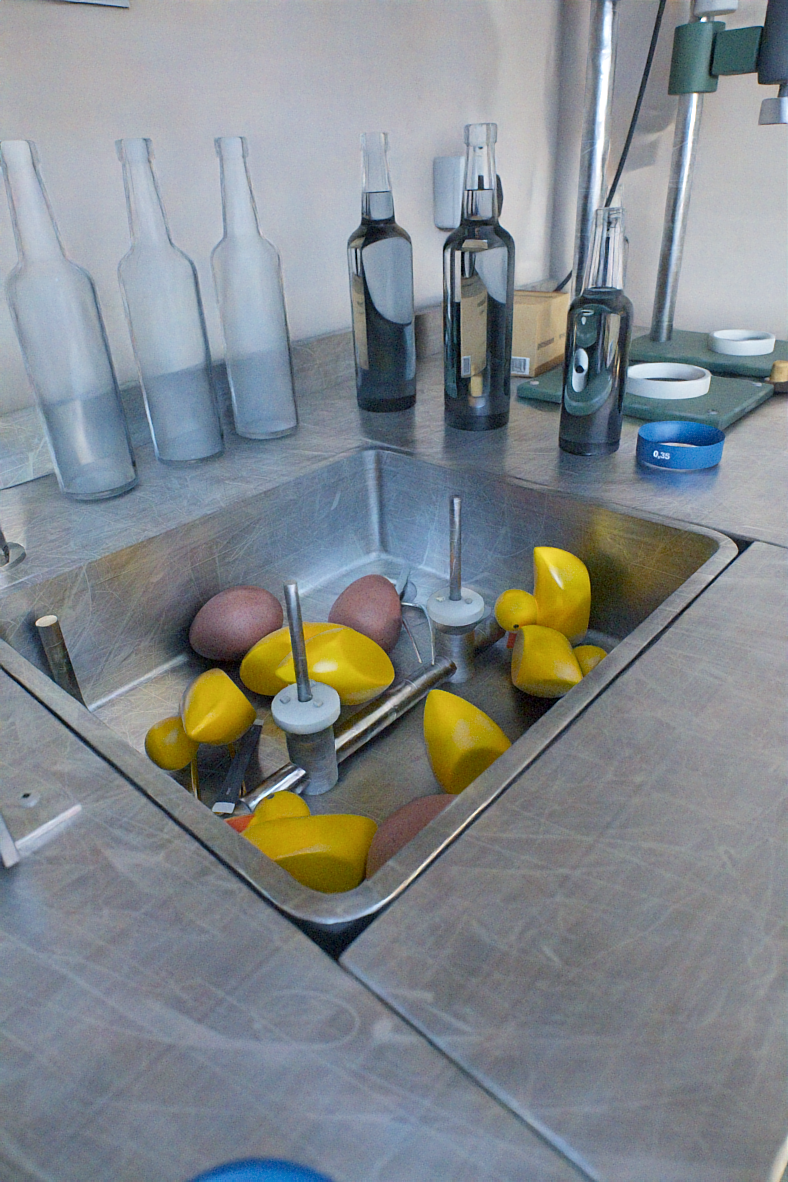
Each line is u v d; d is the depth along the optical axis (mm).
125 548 540
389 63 847
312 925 267
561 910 263
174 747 470
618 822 296
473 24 926
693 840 287
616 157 1077
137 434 731
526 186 1104
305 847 375
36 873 287
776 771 317
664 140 1026
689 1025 226
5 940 262
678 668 383
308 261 847
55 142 616
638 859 280
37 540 555
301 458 686
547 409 785
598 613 603
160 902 273
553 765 326
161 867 287
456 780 410
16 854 286
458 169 925
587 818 299
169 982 246
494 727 418
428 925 260
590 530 576
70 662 509
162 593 576
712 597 442
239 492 621
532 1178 194
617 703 361
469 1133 204
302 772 460
